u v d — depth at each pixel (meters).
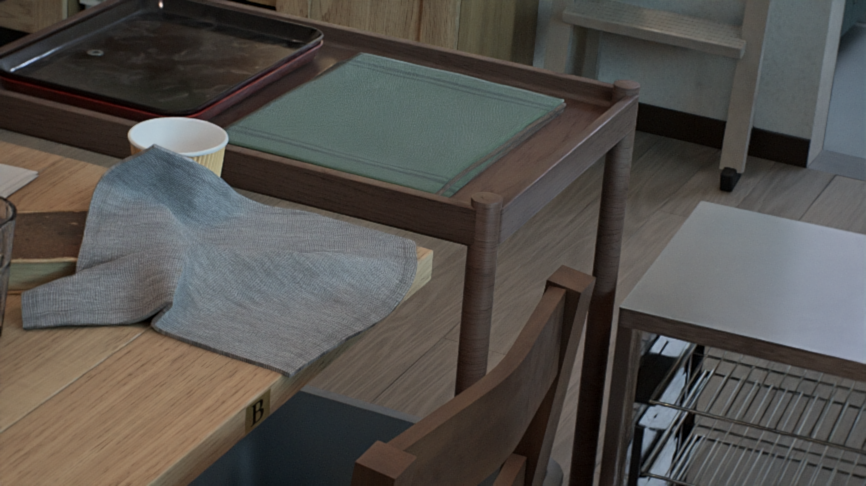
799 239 2.549
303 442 2.624
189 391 1.652
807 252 2.515
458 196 2.080
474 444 1.521
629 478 2.427
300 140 2.164
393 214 2.037
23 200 1.969
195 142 1.966
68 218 1.859
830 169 4.210
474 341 2.048
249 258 1.803
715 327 2.308
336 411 2.593
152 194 1.898
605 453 2.410
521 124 2.249
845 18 4.701
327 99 2.280
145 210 1.875
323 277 1.814
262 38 2.438
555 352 1.690
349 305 1.804
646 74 4.286
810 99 4.157
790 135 4.197
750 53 3.983
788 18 4.120
